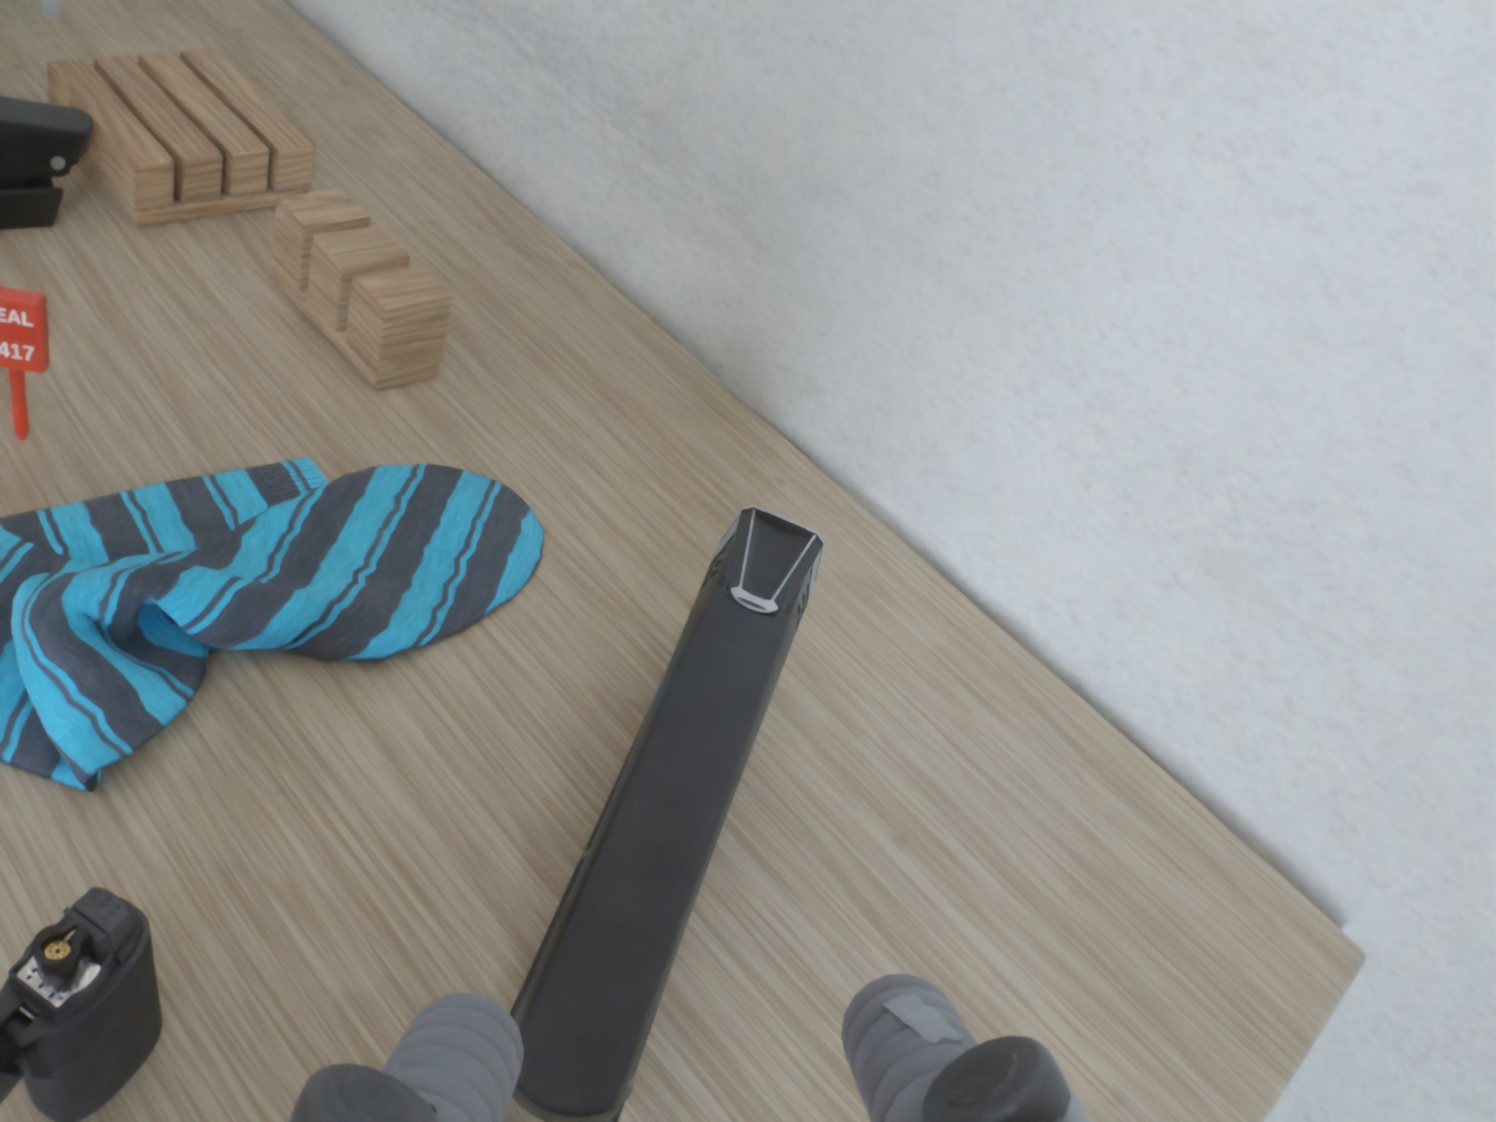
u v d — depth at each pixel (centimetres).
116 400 40.4
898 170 45.8
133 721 30.4
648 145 54.6
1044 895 37.8
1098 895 38.5
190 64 54.0
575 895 27.1
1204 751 44.6
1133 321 41.2
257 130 51.2
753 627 33.2
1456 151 32.3
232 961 28.0
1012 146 42.2
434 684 36.1
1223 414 40.0
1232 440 40.1
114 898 22.2
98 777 29.7
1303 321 37.2
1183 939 38.3
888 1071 13.3
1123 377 42.1
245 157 49.4
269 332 45.8
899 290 47.5
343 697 34.6
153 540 36.0
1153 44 37.5
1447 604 36.7
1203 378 40.1
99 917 21.9
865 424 50.9
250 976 27.9
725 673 31.9
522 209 59.3
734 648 32.5
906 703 42.2
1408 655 38.1
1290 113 35.3
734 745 30.5
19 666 30.0
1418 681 38.1
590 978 25.8
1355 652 39.4
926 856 37.4
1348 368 36.6
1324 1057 44.9
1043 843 39.4
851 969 33.5
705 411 51.5
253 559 36.6
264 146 50.1
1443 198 33.0
